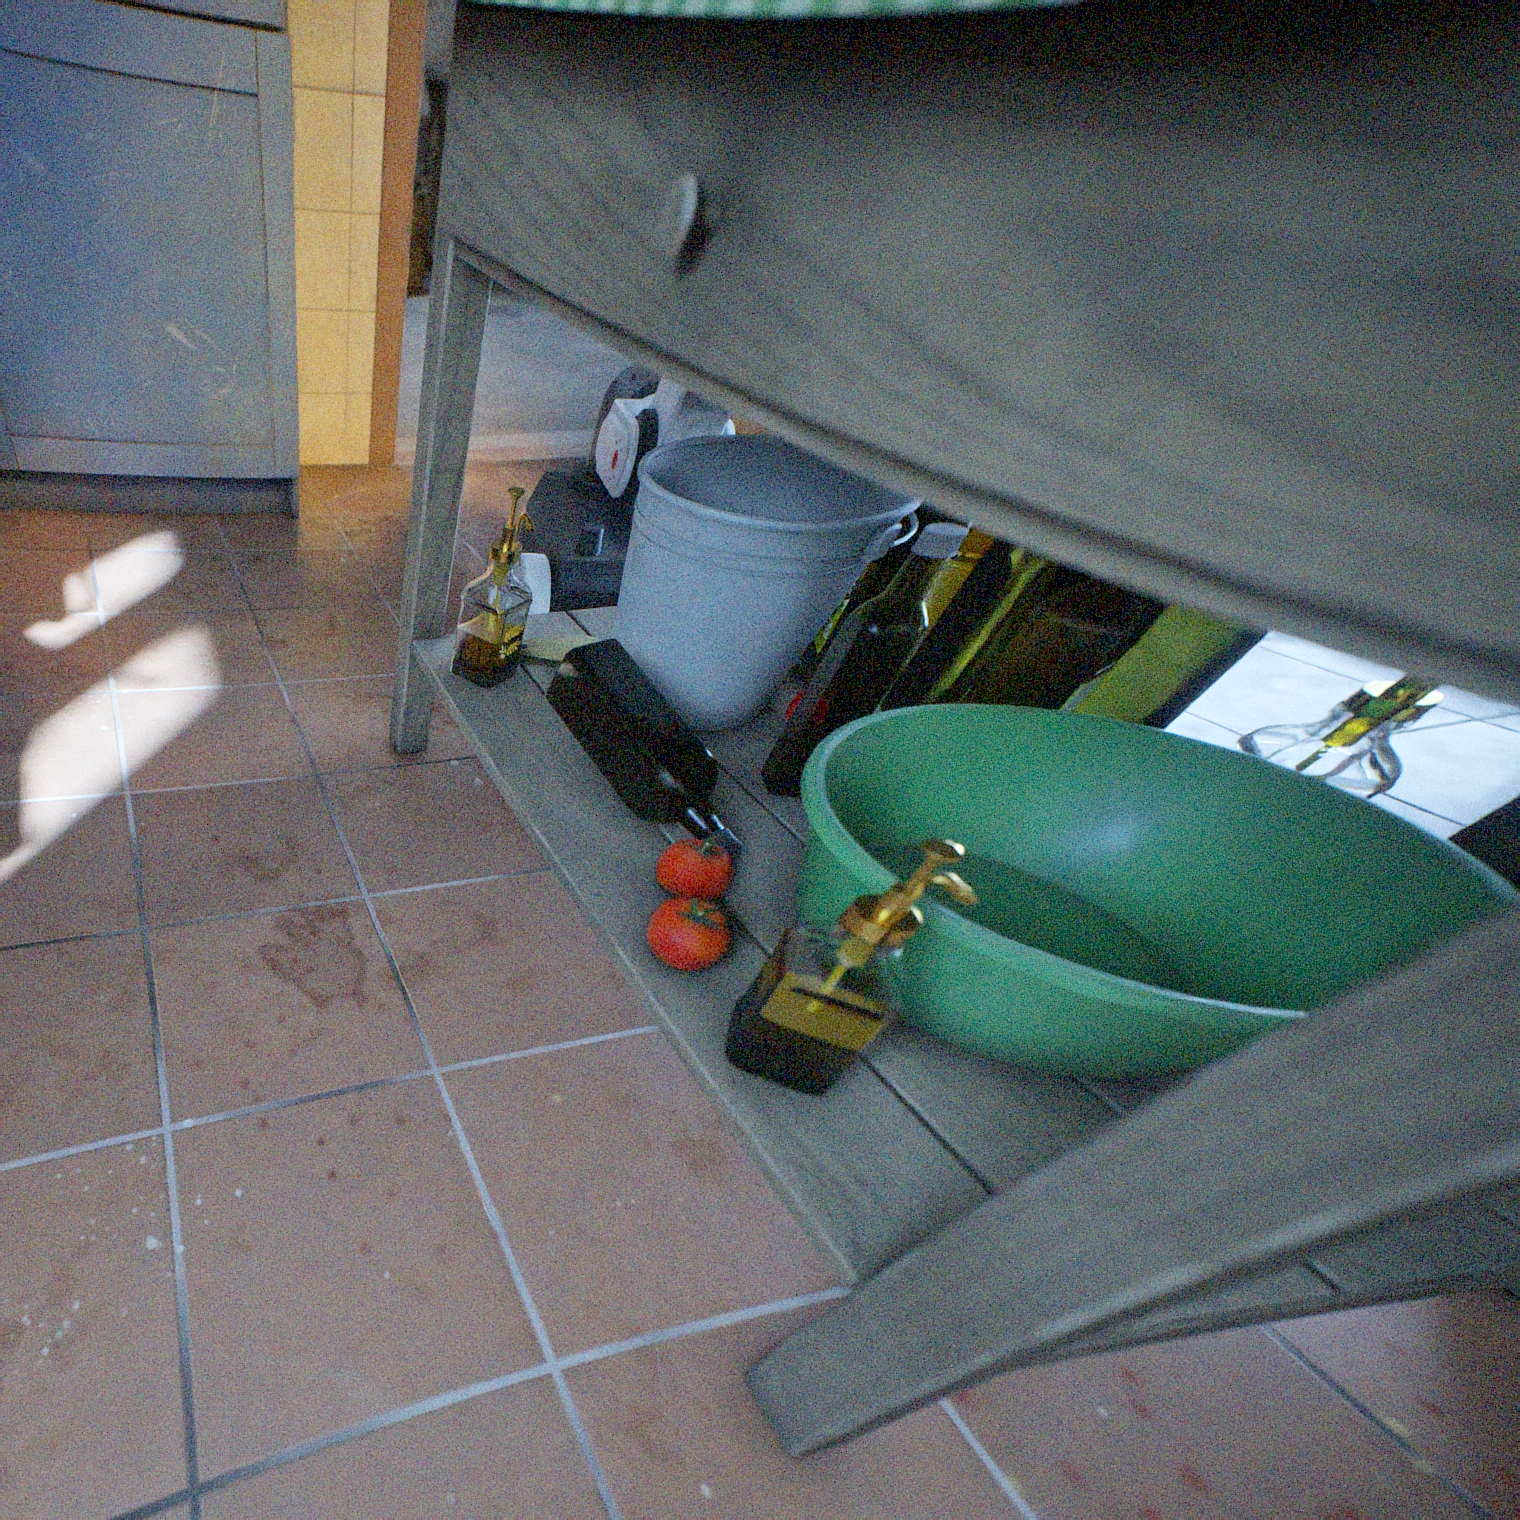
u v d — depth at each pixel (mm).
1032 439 372
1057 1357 580
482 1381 670
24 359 1684
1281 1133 346
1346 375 299
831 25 452
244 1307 696
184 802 1193
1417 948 654
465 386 980
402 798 1239
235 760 1280
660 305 572
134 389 1754
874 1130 632
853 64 440
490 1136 825
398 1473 626
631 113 588
